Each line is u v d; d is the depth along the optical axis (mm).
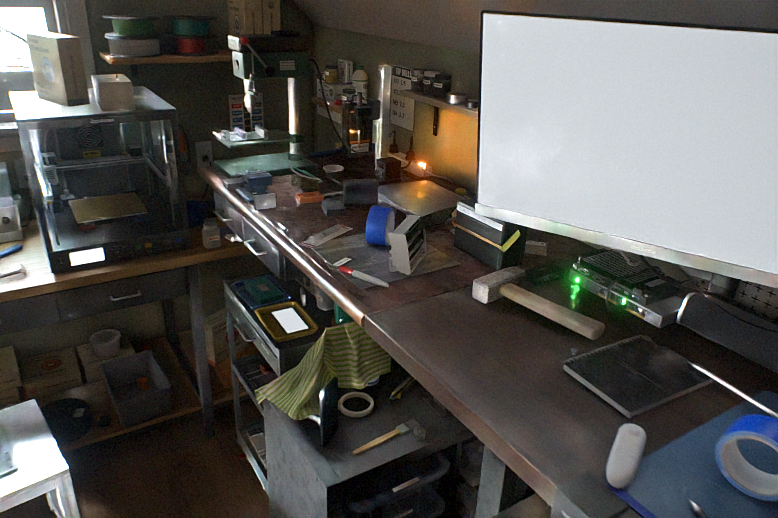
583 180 990
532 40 924
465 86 1942
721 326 1110
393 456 1435
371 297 1254
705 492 791
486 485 1442
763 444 880
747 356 1075
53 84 1976
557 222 1056
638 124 898
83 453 2444
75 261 2020
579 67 905
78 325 2710
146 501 2236
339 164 2140
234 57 1881
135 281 2115
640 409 931
